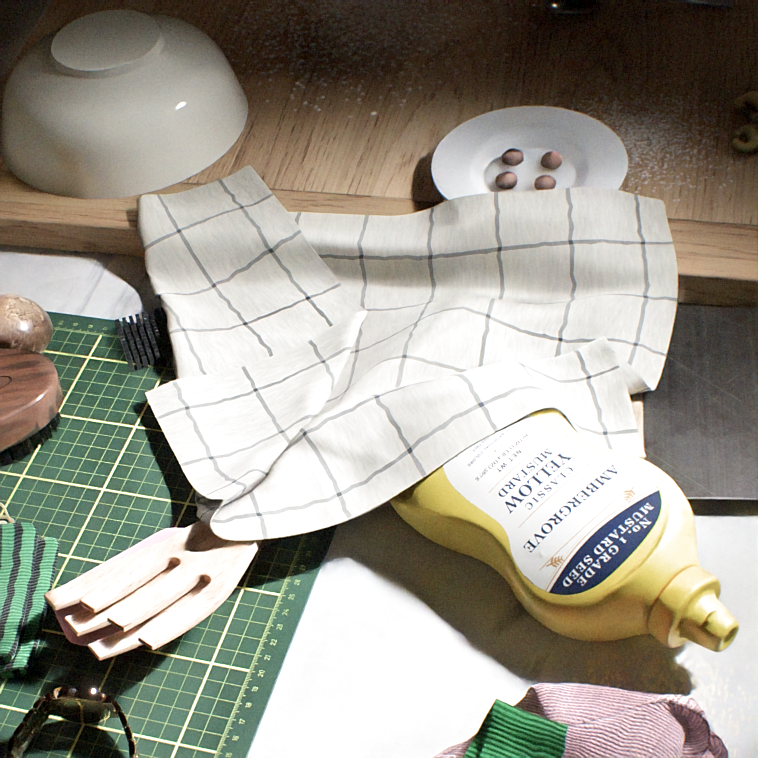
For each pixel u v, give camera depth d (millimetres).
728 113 1054
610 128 1056
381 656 827
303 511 854
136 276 1051
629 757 711
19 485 934
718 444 882
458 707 801
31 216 1067
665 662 804
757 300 957
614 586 779
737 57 1094
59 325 1023
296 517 852
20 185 1091
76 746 809
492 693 804
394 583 858
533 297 980
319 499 859
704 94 1071
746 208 989
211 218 1037
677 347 935
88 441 951
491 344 928
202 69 1075
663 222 985
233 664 832
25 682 839
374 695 812
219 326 1000
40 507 921
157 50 1069
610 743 717
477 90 1103
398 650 829
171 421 942
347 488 859
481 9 1169
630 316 939
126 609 817
